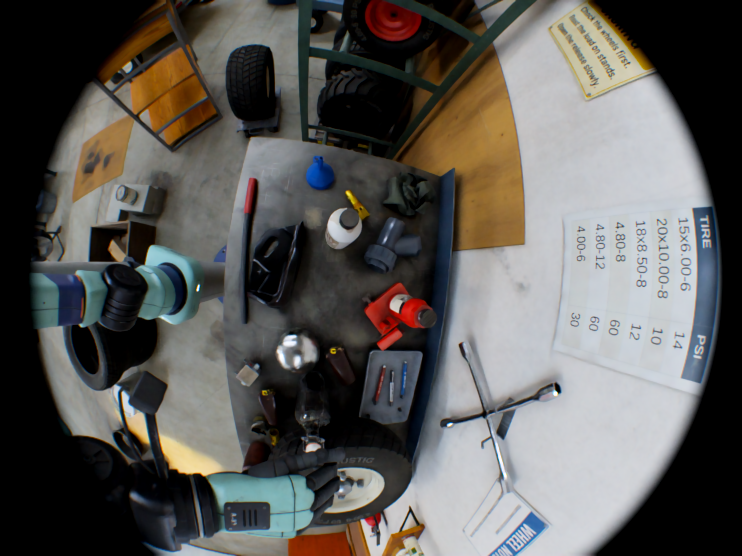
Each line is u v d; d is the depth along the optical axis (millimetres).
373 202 516
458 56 484
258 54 587
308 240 472
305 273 474
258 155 415
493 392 365
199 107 874
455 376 499
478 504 284
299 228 421
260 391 447
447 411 499
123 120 623
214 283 638
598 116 150
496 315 399
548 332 272
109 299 189
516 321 345
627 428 98
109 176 671
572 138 211
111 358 481
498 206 400
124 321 228
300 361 418
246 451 430
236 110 776
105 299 181
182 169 949
